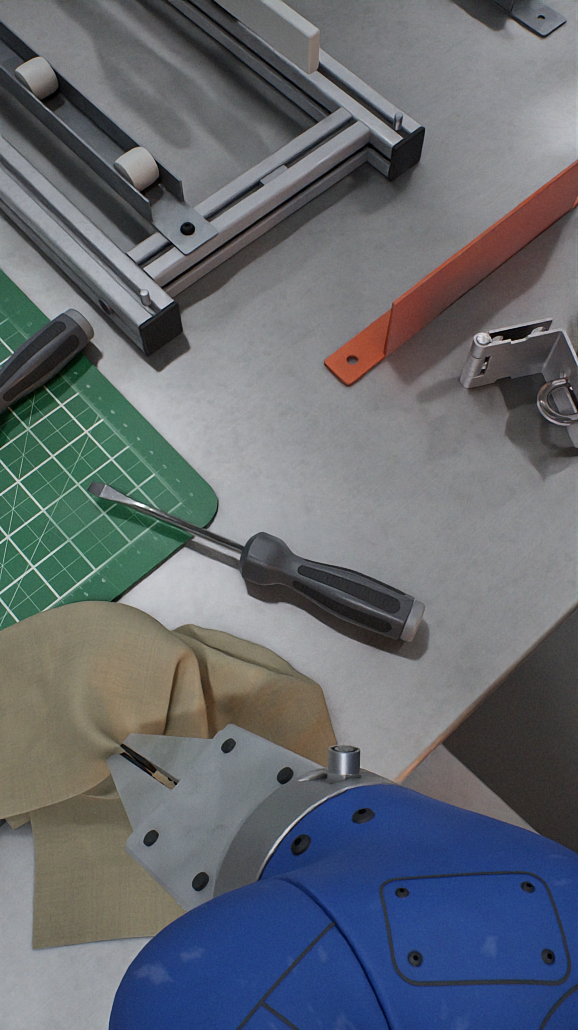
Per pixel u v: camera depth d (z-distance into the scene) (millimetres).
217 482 538
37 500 530
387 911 188
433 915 187
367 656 495
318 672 492
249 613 505
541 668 1347
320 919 185
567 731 1310
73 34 692
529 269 602
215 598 509
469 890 193
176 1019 172
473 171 637
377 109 622
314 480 539
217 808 312
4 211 616
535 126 655
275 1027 163
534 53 685
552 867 202
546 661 1352
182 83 672
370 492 536
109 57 682
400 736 478
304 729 460
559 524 527
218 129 653
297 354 575
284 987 170
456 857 205
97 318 586
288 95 661
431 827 222
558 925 187
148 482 535
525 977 179
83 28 695
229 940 182
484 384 565
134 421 551
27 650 475
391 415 557
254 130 653
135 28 695
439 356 574
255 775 313
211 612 505
